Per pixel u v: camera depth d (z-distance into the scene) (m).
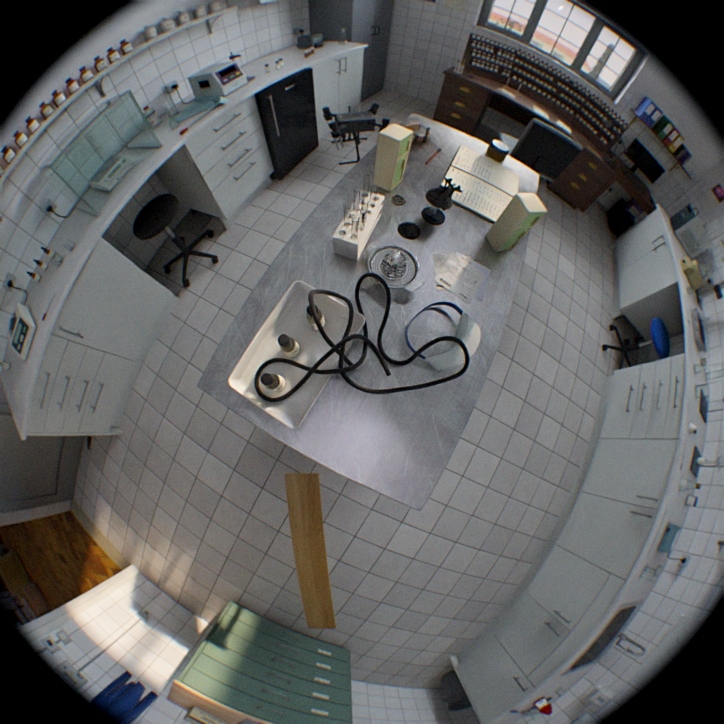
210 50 0.648
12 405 0.512
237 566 1.282
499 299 0.680
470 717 0.584
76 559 1.085
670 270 0.925
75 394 0.889
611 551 0.754
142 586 1.071
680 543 0.451
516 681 0.525
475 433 1.485
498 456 1.465
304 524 1.354
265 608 1.229
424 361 0.641
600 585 0.663
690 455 0.597
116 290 0.964
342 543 1.349
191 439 1.414
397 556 1.342
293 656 0.902
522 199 0.508
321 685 0.716
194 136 0.835
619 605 0.456
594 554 0.857
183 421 1.428
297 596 1.264
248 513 1.357
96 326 0.920
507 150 0.737
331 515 1.378
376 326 0.651
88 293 0.792
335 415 0.612
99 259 0.772
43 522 1.086
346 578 1.305
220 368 0.620
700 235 0.624
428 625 1.236
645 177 1.160
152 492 1.331
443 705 0.807
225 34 0.584
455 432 0.615
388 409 0.619
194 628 1.016
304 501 1.379
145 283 1.145
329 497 1.396
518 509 1.406
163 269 1.596
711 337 0.703
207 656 0.616
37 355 0.569
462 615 1.252
